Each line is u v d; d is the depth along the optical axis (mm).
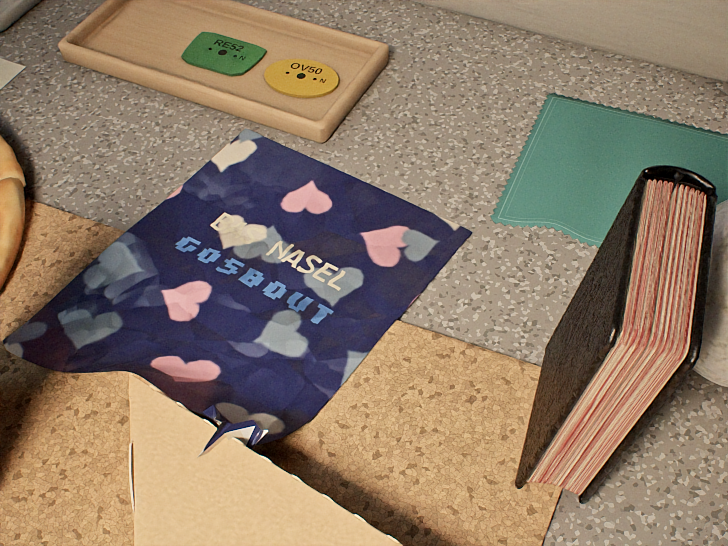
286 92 620
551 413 403
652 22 618
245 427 429
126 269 533
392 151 591
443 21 672
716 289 430
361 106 618
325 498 403
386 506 438
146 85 636
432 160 584
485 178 573
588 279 424
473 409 469
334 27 673
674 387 354
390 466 451
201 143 602
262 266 531
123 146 603
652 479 445
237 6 670
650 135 588
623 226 383
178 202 567
